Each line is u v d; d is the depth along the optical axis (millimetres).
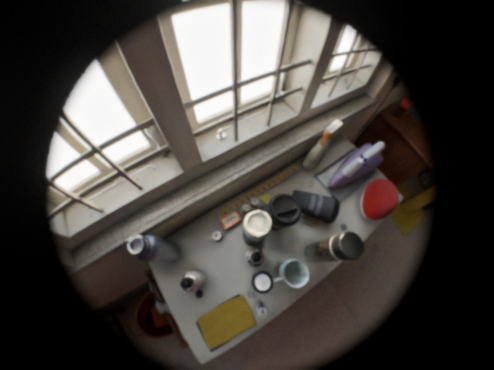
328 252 399
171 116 302
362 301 1121
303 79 458
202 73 370
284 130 587
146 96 246
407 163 927
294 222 459
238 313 483
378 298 1122
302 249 567
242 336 461
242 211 615
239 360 974
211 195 508
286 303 501
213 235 539
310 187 662
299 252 563
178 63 311
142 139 419
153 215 464
